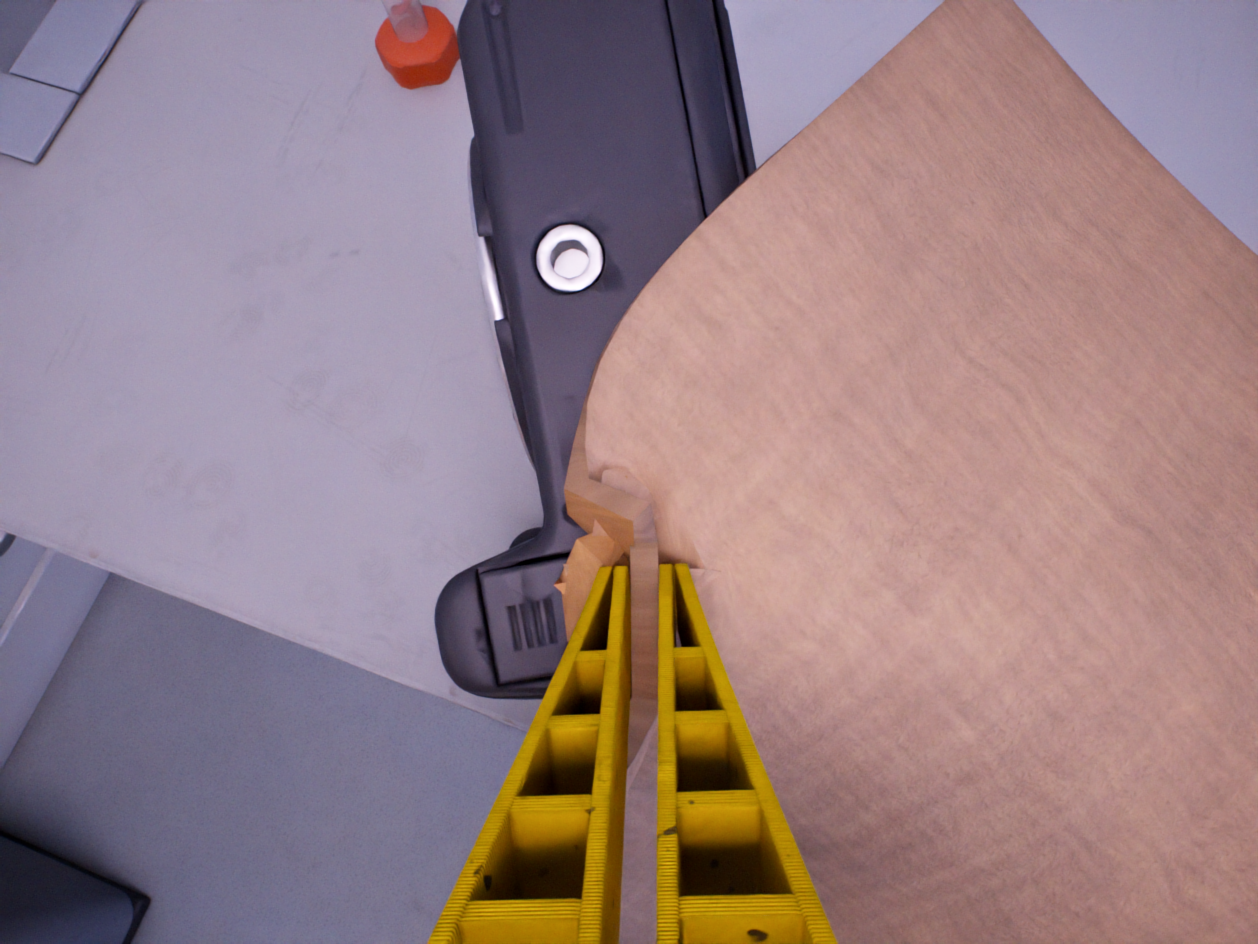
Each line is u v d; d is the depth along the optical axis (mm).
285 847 1071
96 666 1157
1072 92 197
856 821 170
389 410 240
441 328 247
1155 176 200
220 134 273
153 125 276
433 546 227
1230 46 256
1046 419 162
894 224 156
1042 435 161
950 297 159
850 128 156
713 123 146
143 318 255
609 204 145
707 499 139
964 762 160
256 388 245
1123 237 188
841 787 164
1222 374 186
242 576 229
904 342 153
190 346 251
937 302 158
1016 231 172
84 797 1107
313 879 1058
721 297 140
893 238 156
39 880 980
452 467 234
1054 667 155
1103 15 262
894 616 146
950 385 155
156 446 242
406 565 226
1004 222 171
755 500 140
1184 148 247
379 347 246
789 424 142
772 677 143
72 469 242
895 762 159
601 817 85
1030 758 161
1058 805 165
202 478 238
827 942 71
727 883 90
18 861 1012
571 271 153
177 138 273
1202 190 243
